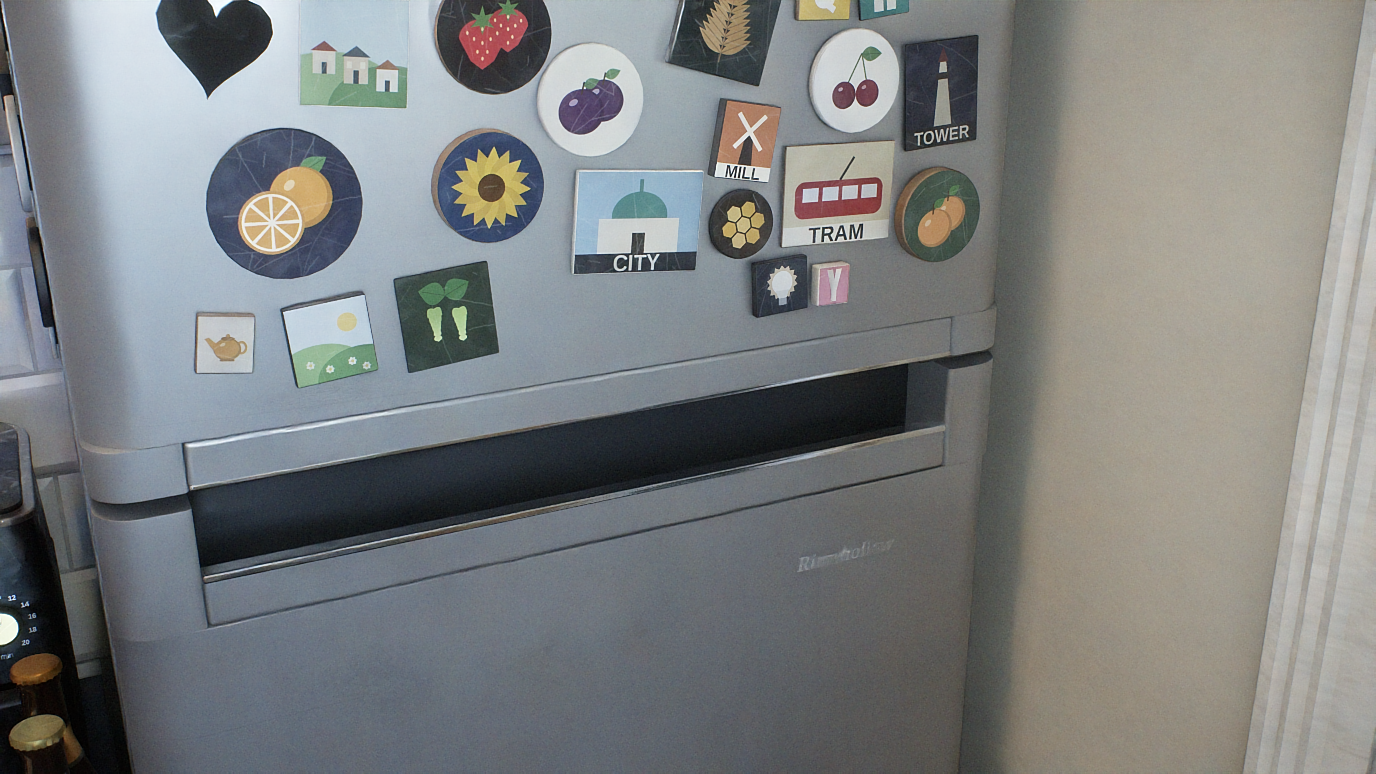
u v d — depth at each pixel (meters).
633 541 0.868
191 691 0.766
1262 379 0.810
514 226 0.755
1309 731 0.799
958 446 0.968
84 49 0.644
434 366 0.767
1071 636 1.008
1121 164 0.887
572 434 0.878
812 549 0.937
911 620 0.999
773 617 0.940
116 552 0.729
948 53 0.857
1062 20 0.915
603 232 0.786
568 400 0.816
